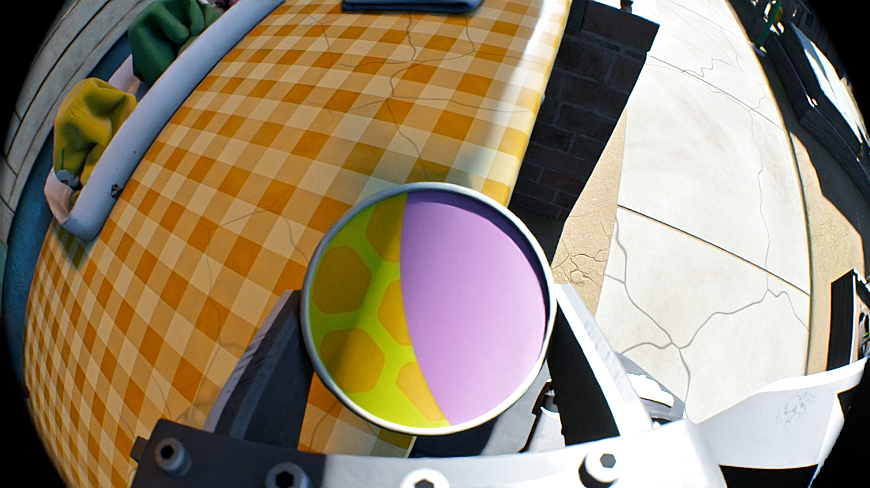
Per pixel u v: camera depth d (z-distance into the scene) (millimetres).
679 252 960
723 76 1319
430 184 97
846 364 513
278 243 221
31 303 218
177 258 223
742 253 933
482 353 91
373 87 274
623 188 1064
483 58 281
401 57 289
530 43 289
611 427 56
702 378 794
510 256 96
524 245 97
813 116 1051
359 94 272
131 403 176
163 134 286
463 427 86
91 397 175
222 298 207
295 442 77
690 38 1458
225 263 218
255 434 59
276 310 91
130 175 265
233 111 282
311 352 88
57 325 204
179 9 281
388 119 257
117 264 226
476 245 96
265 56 315
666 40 1430
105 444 158
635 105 1217
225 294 209
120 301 211
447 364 91
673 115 1193
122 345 195
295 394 83
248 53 324
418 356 91
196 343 195
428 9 318
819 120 1025
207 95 301
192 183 251
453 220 97
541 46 287
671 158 1105
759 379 750
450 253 95
